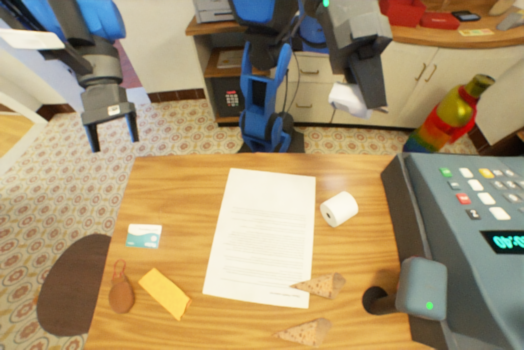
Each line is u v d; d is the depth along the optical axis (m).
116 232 0.468
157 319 0.384
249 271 0.435
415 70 1.246
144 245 0.455
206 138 1.814
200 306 0.401
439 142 1.305
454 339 0.284
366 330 0.377
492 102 1.639
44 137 1.878
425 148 1.391
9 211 1.487
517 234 0.287
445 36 1.075
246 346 0.367
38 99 1.887
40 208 1.499
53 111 2.015
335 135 1.831
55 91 1.808
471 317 0.256
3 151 1.787
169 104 2.032
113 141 1.824
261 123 0.981
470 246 0.277
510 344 0.221
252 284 0.423
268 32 0.677
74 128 1.929
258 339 0.374
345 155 0.571
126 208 0.498
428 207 0.361
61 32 0.330
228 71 1.393
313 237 0.469
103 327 0.370
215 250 0.455
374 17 0.161
